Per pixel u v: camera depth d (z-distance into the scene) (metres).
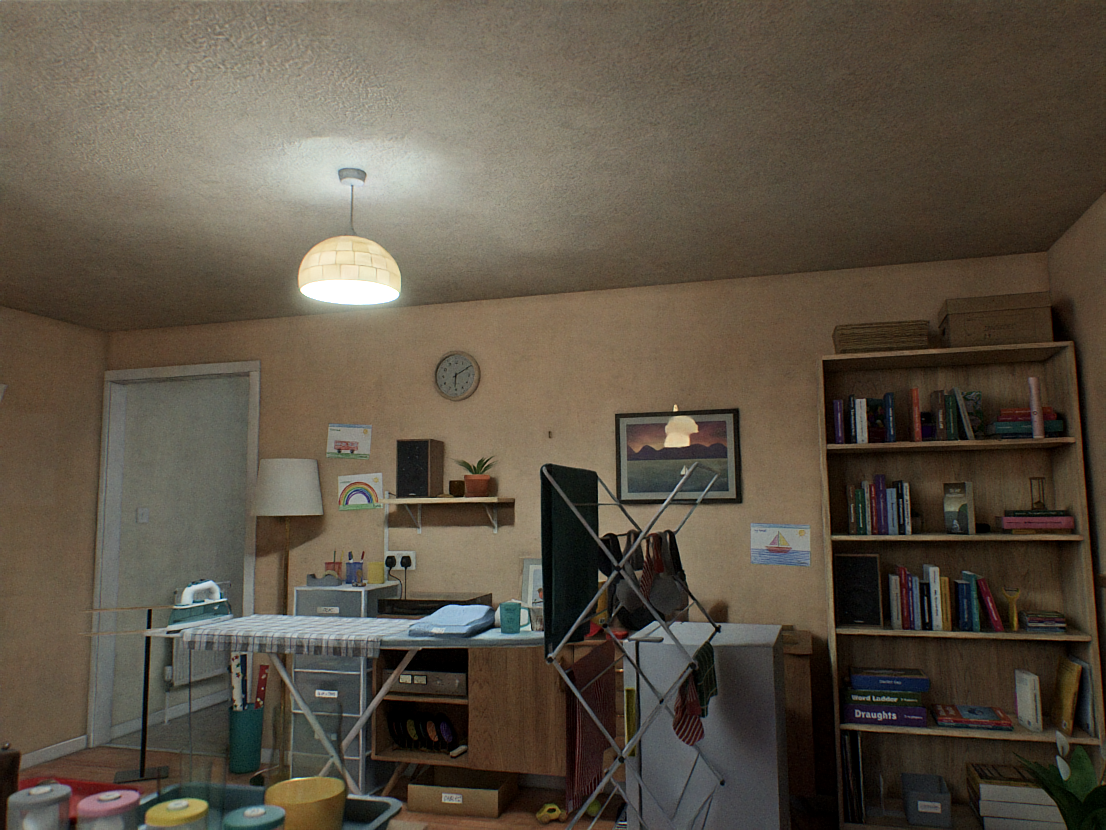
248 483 4.397
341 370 4.329
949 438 3.171
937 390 3.203
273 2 1.695
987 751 3.286
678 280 3.818
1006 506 3.356
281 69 1.953
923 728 3.082
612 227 3.084
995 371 3.419
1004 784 3.023
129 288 3.853
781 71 1.987
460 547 4.040
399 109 2.155
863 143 2.389
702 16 1.760
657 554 2.039
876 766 3.392
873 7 1.735
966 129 2.306
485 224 3.036
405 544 4.124
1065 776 2.565
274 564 4.322
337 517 4.247
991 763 3.277
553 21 1.772
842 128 2.292
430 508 4.106
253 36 1.816
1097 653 2.939
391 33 1.811
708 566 3.699
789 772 3.093
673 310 3.863
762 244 3.304
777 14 1.756
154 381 4.735
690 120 2.234
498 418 4.054
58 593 4.398
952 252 3.437
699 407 3.783
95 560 4.626
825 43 1.868
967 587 3.102
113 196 2.728
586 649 3.356
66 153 2.398
